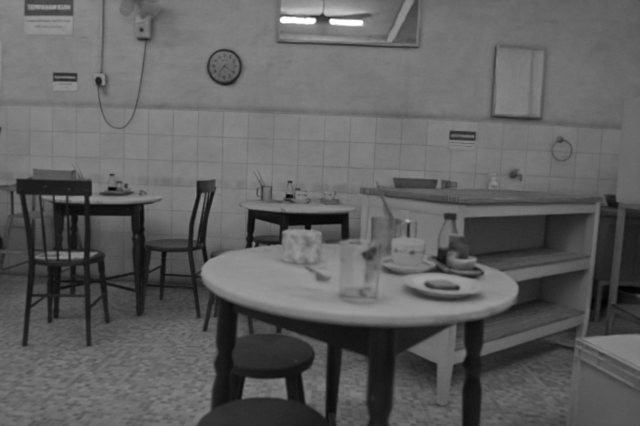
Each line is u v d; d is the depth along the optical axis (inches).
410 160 149.03
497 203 82.81
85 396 78.04
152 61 148.14
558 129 147.11
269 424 40.01
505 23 144.72
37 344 98.54
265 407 42.85
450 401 82.21
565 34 144.59
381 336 34.58
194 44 147.39
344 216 120.85
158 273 154.13
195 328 113.73
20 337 101.74
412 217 85.34
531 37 144.93
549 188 148.87
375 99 147.76
